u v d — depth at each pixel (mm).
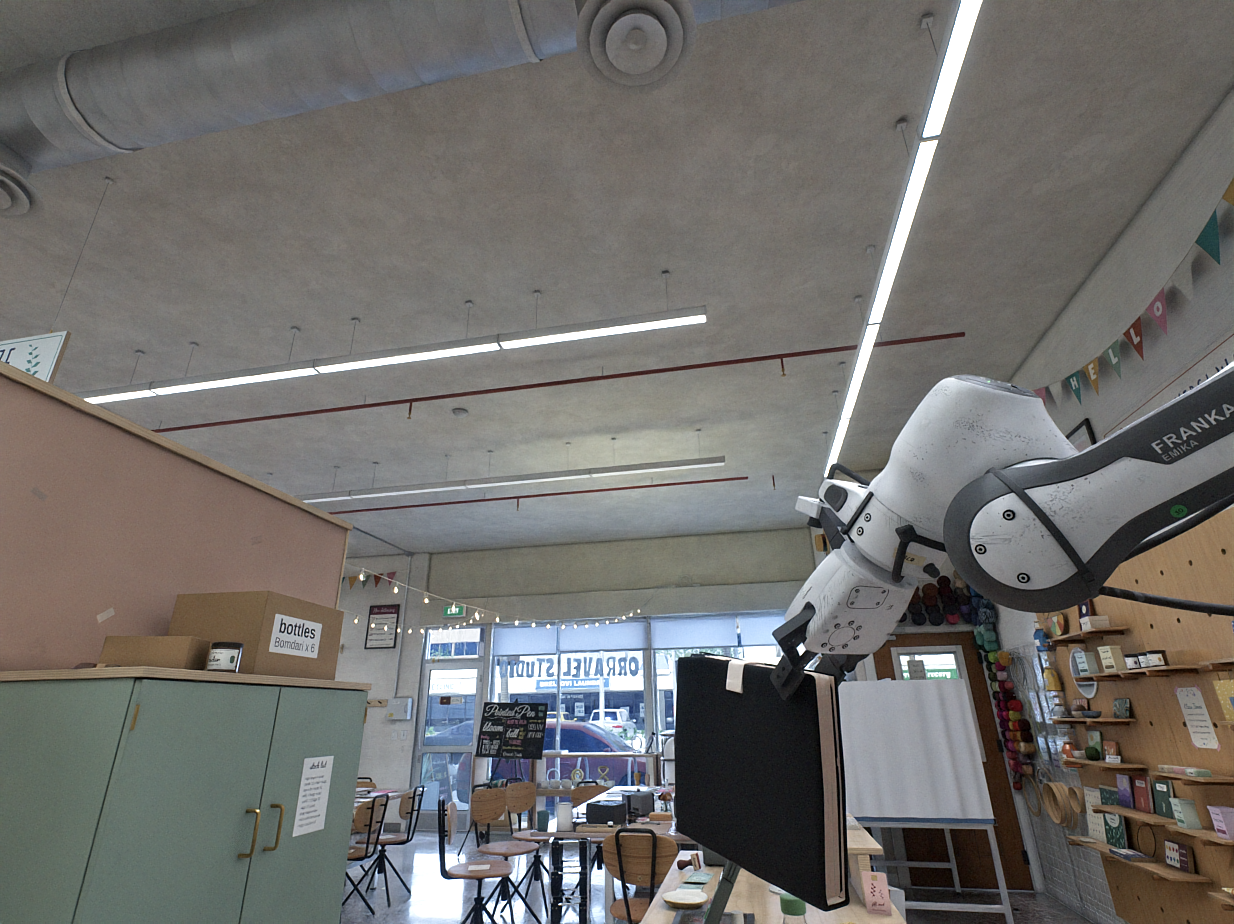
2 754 1376
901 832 5333
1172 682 3179
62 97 2140
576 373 4609
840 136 2741
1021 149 2818
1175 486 372
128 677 1383
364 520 7952
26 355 2549
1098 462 393
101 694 1380
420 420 5300
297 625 1958
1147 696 3392
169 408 5032
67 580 1661
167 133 2234
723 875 1219
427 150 2778
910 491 539
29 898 1243
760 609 8144
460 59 1989
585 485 6858
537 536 8778
